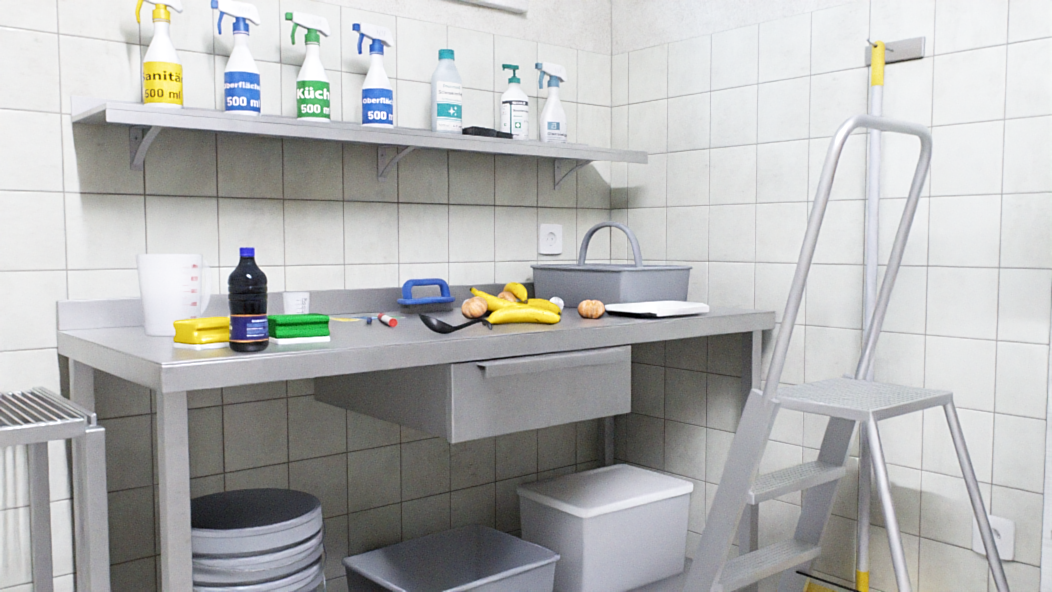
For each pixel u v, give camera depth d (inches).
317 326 62.13
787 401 66.82
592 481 94.76
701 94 97.02
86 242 71.20
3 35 66.82
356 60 85.52
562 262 103.70
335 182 84.78
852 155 83.88
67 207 70.19
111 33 71.57
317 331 61.98
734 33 93.39
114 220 72.45
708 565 71.29
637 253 91.34
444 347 63.85
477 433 66.44
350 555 87.90
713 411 97.71
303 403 83.86
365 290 86.62
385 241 88.57
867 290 79.50
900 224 72.11
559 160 102.13
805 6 87.00
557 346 70.76
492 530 88.37
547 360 68.69
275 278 81.46
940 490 78.93
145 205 73.97
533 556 83.89
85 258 71.21
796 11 87.77
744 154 93.12
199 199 76.71
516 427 68.81
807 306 88.25
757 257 92.46
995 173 74.20
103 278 72.15
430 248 92.00
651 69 102.30
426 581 86.13
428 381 67.32
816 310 87.51
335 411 86.04
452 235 93.66
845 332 85.24
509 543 86.45
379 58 81.12
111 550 73.62
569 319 79.45
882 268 82.12
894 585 82.61
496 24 95.94
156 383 52.18
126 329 70.81
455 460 95.42
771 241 91.08
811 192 87.34
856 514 85.24
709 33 95.91
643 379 105.39
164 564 54.02
